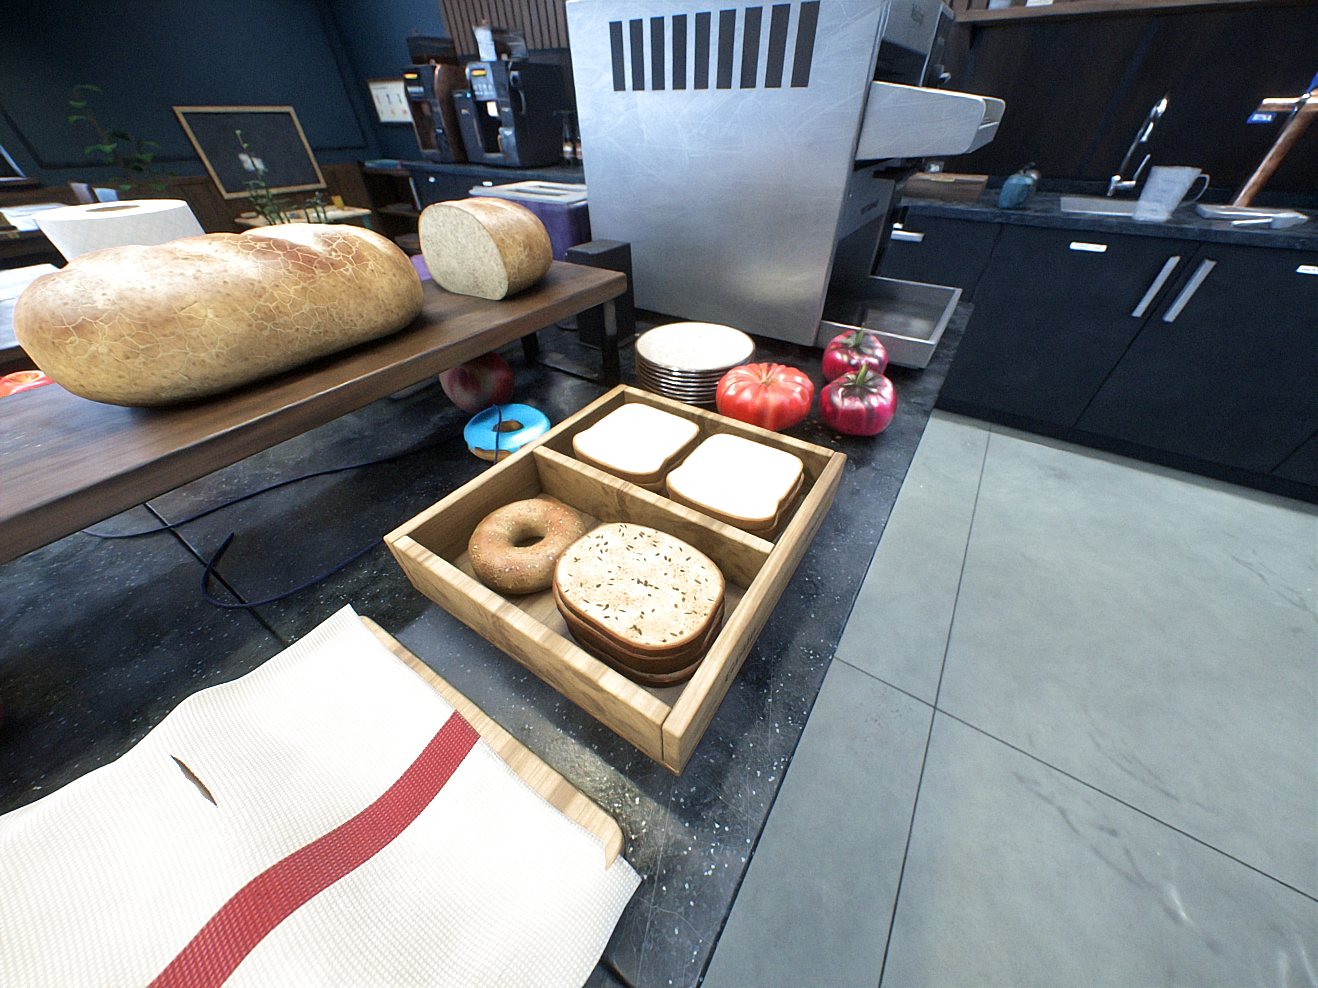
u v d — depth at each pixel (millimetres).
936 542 1635
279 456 530
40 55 2747
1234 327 1589
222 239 325
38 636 350
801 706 308
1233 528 1684
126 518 451
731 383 524
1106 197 1953
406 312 406
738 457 421
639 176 699
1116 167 1955
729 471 405
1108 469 1959
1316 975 820
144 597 378
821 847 964
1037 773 1070
